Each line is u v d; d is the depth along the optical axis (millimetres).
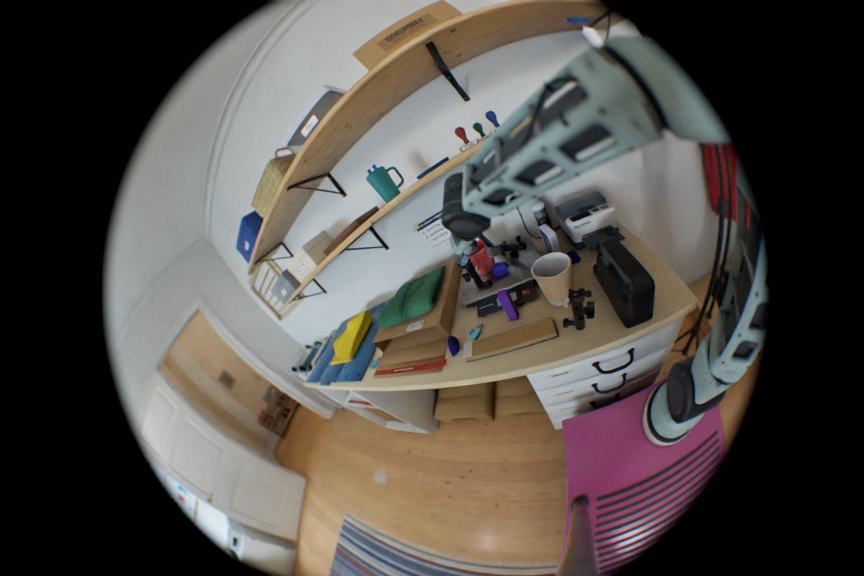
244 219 684
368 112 477
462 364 516
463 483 845
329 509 929
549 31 182
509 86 426
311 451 1679
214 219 1082
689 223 420
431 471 1006
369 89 348
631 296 251
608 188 553
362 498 980
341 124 446
